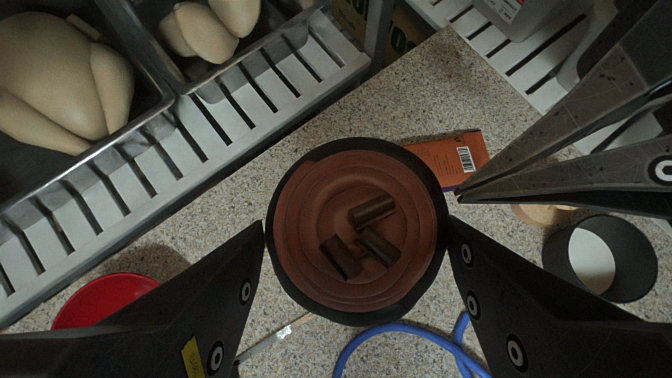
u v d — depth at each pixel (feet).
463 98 1.576
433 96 1.580
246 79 1.954
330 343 1.304
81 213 1.821
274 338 1.294
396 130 1.536
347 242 0.324
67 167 1.537
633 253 1.273
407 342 1.303
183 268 1.383
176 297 0.269
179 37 1.981
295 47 2.013
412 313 1.331
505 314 0.286
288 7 2.047
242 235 0.372
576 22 2.583
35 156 1.903
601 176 0.328
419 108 1.564
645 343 0.167
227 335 0.325
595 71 0.342
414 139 1.524
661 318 1.320
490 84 1.594
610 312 0.232
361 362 1.286
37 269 1.762
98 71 1.732
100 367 0.186
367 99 1.578
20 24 1.667
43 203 1.696
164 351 0.237
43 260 1.756
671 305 1.332
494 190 0.357
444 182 1.387
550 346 0.235
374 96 1.582
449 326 1.317
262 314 1.334
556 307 0.239
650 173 0.316
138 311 0.255
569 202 0.402
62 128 1.688
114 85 1.739
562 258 1.238
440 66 1.622
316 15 2.144
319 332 1.315
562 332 0.222
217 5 1.973
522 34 1.977
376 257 0.327
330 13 3.819
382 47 2.015
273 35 1.715
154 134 1.817
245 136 1.929
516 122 1.542
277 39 1.832
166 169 1.881
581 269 1.346
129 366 0.206
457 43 1.655
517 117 1.548
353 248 0.323
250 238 0.365
